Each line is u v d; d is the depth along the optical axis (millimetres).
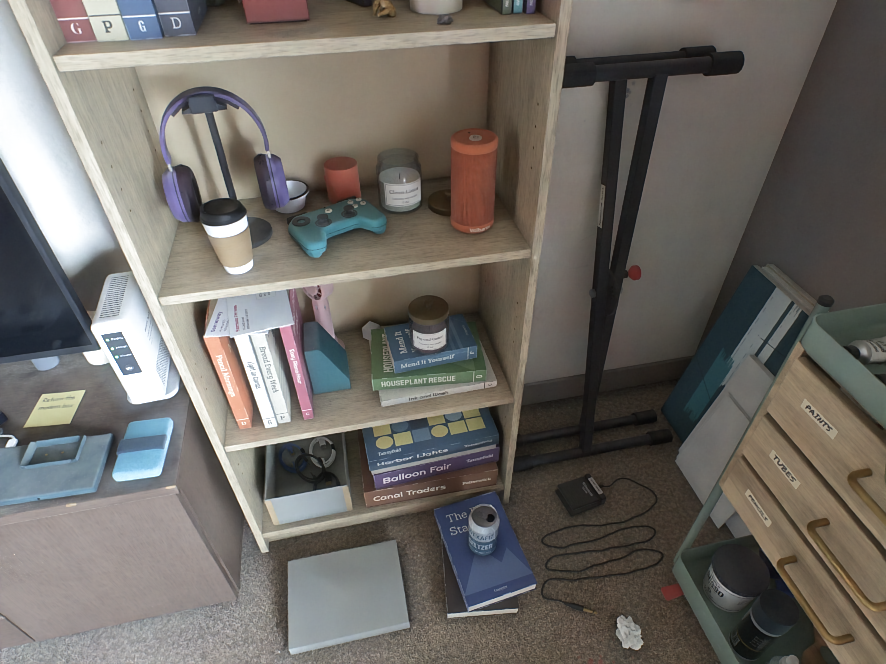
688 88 1118
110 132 734
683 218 1334
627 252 1195
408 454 1227
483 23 691
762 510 865
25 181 968
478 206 908
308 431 1084
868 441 663
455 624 1193
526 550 1316
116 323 851
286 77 926
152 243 832
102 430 939
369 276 874
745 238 1402
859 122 1058
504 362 1182
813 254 1206
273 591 1250
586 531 1351
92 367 1052
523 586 1166
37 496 830
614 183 1133
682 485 1445
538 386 1610
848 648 739
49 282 873
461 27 677
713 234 1387
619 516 1380
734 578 1065
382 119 1005
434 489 1324
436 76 976
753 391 1290
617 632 1157
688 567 1185
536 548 1320
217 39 646
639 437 1508
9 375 1039
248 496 1199
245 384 1093
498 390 1160
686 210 1320
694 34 1050
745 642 1019
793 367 761
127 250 758
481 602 1143
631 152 1186
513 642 1166
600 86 1077
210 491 1056
